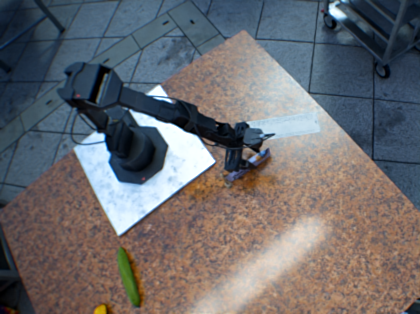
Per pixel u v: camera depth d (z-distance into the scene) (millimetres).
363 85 1950
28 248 913
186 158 1008
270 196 980
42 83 1995
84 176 1002
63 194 980
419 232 940
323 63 2006
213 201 975
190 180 983
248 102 1092
